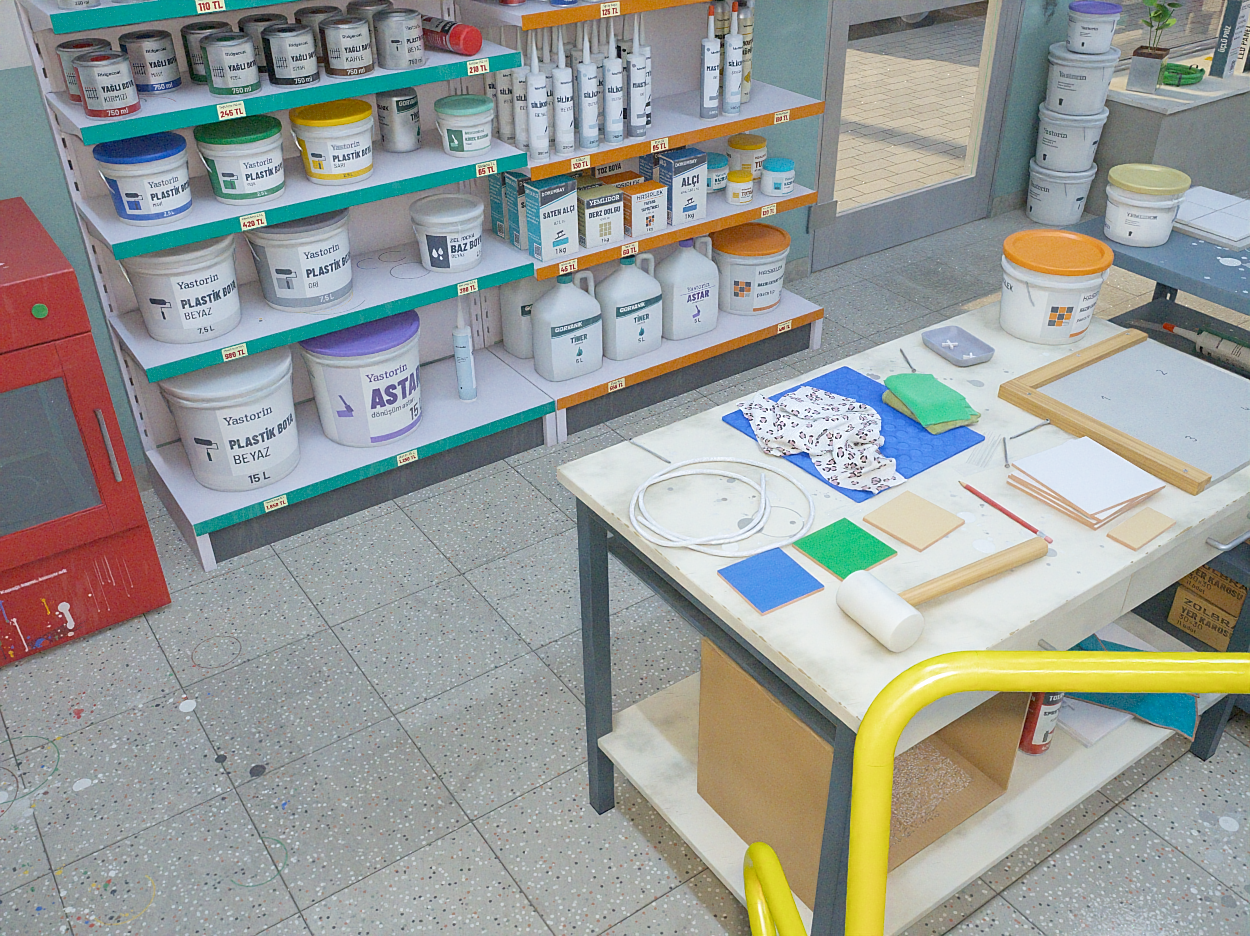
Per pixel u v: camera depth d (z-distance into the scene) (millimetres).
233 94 2369
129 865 2025
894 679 718
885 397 1850
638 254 3602
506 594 2649
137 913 1942
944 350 1984
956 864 1768
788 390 1901
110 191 2400
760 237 3531
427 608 2610
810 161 3900
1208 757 2195
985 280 4100
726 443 1773
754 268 3455
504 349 3385
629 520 1605
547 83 2859
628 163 3422
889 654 1367
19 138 2487
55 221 2605
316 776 2195
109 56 2246
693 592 1499
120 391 2872
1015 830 1820
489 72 2646
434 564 2747
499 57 2643
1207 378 1904
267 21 2475
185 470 2853
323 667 2450
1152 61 4333
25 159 2512
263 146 2465
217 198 2538
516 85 2825
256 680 2419
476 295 3302
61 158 2509
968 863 1769
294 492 2769
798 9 3575
